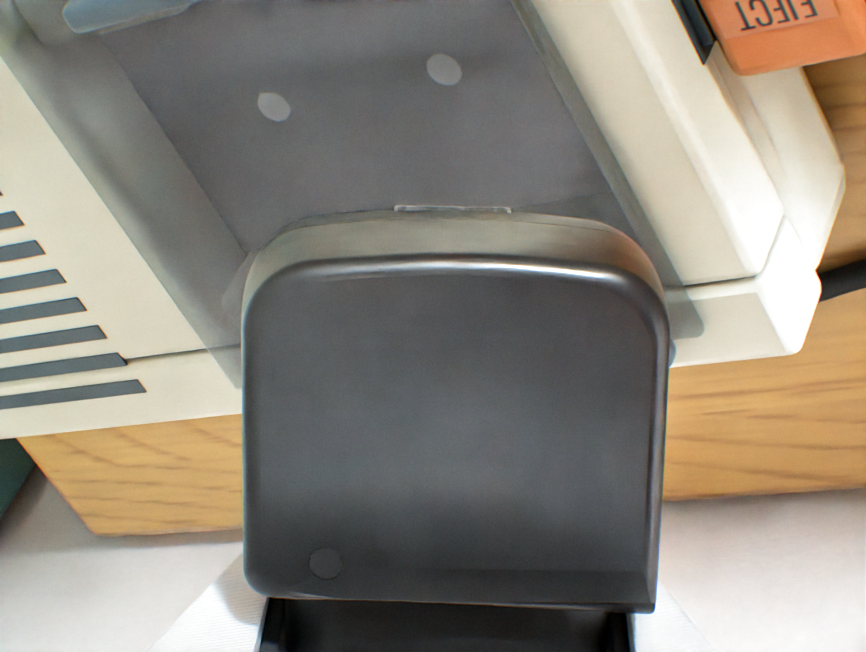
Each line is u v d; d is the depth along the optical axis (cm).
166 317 46.1
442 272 21.5
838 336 47.0
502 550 22.3
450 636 23.3
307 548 22.3
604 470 22.1
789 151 39.9
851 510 51.5
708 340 40.2
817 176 40.9
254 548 22.3
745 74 37.3
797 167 40.2
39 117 42.9
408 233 22.2
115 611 63.8
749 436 50.5
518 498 22.2
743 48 36.8
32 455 63.3
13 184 44.8
